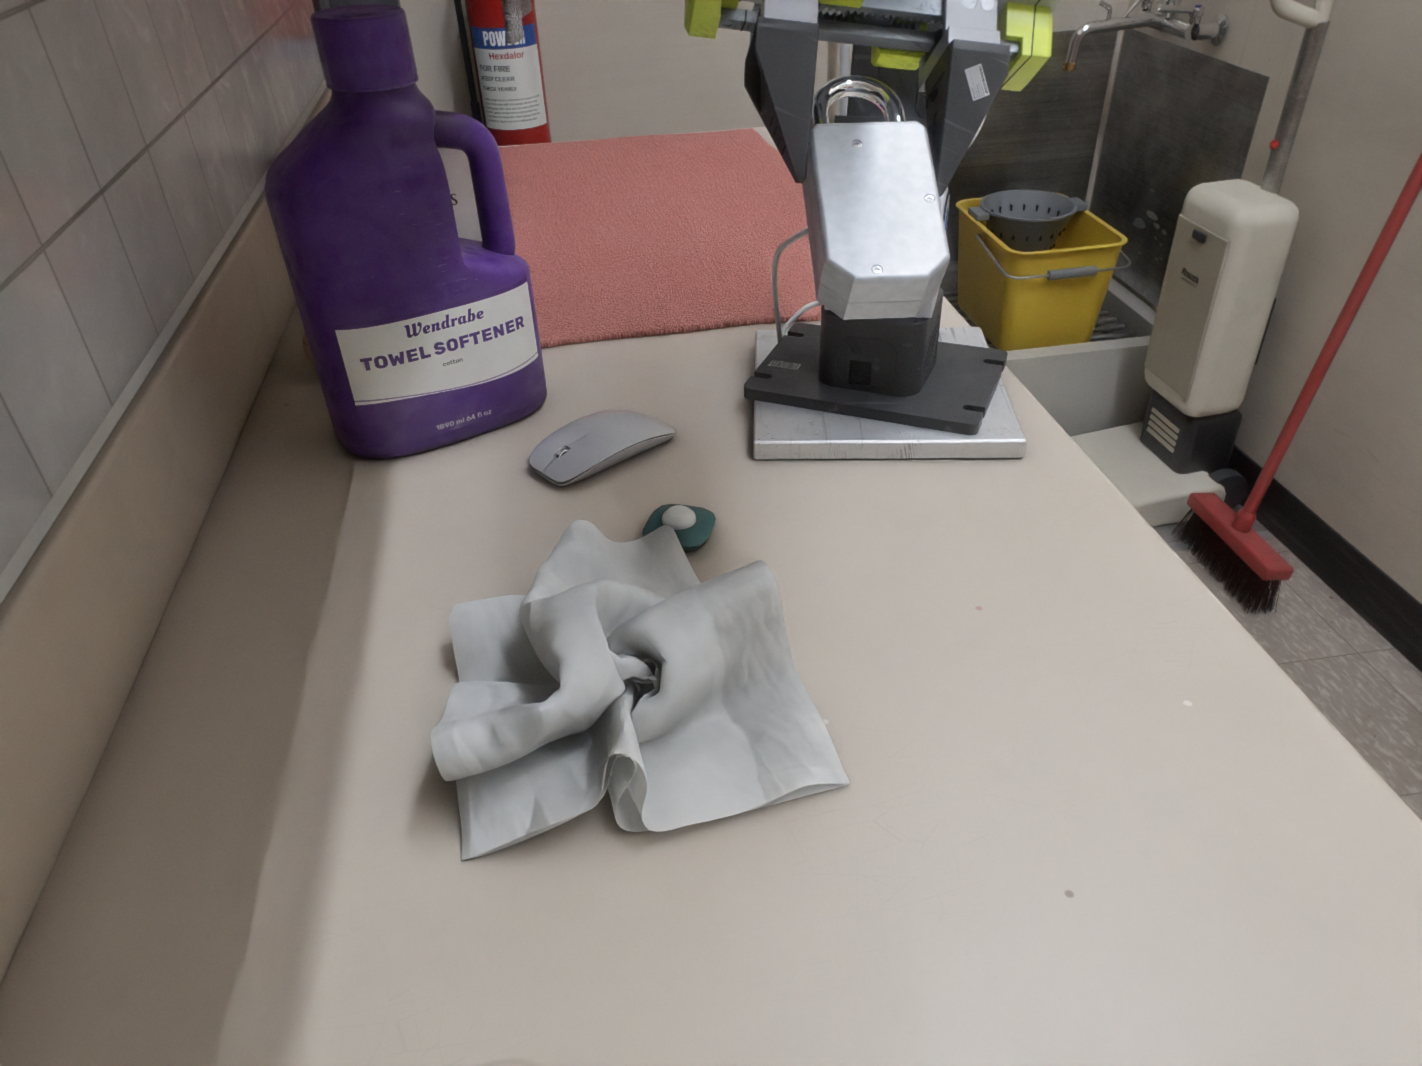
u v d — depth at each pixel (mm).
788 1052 392
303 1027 407
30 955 438
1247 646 568
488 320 739
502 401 778
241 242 860
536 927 439
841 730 525
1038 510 680
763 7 429
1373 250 1698
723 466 738
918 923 435
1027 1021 400
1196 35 2168
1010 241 2453
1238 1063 385
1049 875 452
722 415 799
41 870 463
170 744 533
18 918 442
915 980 414
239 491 730
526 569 645
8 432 499
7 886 437
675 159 1359
